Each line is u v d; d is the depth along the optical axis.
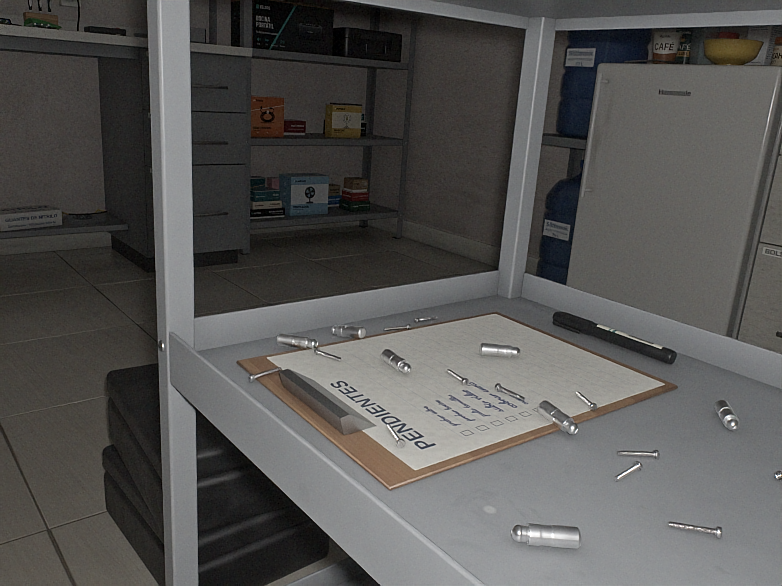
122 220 2.750
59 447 1.384
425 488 0.424
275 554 1.030
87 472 1.305
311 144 3.060
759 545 0.390
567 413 0.530
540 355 0.645
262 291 2.491
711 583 0.356
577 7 0.647
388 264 2.993
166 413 0.593
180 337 0.575
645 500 0.427
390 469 0.437
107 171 2.825
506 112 2.925
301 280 2.663
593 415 0.531
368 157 3.662
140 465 0.994
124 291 2.387
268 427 0.441
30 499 1.212
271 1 2.831
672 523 0.399
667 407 0.560
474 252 3.166
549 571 0.357
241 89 2.604
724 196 1.679
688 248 1.769
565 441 0.493
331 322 0.697
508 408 0.531
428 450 0.461
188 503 0.624
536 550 0.373
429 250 3.305
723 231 1.692
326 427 0.484
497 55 2.925
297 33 2.943
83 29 2.671
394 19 3.420
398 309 0.750
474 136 3.090
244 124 2.649
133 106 2.483
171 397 0.585
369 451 0.456
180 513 0.621
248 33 2.742
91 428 1.465
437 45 3.204
